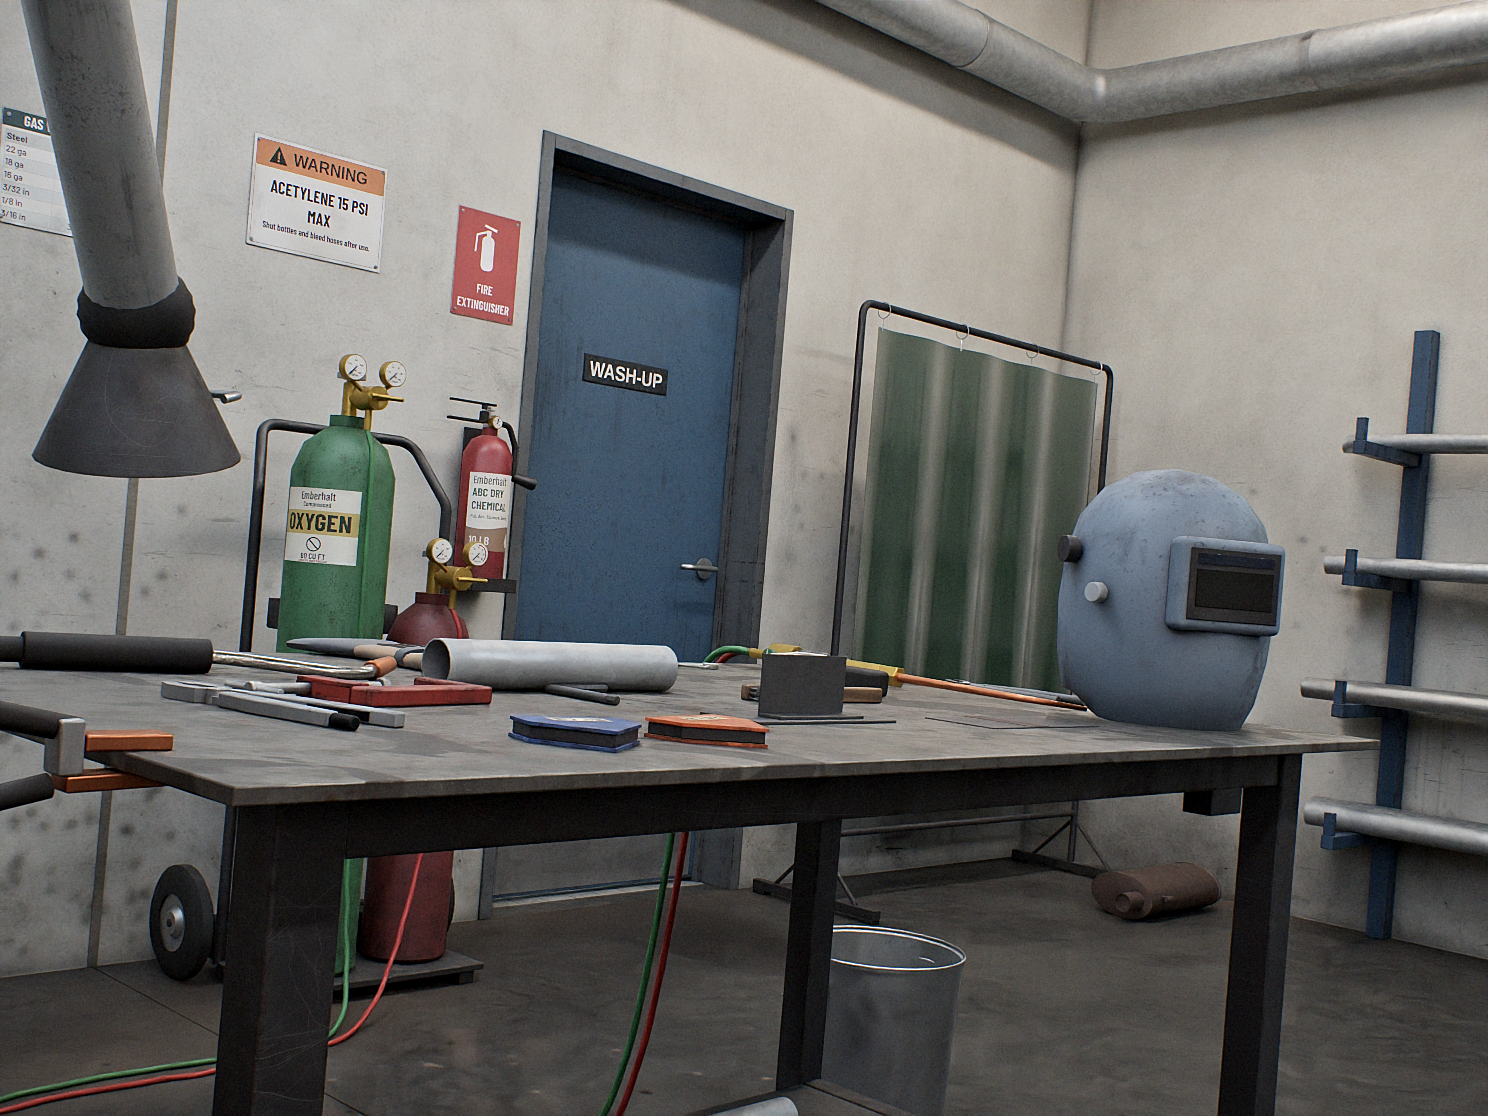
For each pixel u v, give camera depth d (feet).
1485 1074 11.986
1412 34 16.531
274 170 12.419
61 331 11.345
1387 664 16.882
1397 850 16.877
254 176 12.305
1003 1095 10.492
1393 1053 12.346
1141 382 19.368
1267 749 5.690
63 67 7.741
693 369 16.398
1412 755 16.840
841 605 15.912
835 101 16.938
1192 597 5.928
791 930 8.003
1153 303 19.319
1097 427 19.761
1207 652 5.995
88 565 11.573
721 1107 7.445
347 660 6.052
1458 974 15.383
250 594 11.623
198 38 11.938
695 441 16.475
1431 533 16.839
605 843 15.908
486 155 13.822
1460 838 15.476
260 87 12.309
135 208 8.311
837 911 15.847
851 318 17.317
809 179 16.722
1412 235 17.173
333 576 11.272
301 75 12.546
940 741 4.789
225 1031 3.258
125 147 8.090
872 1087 8.681
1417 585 16.858
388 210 13.165
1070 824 19.194
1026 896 17.469
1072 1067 11.249
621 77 14.842
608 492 15.682
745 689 5.707
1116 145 19.818
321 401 12.827
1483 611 16.426
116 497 11.690
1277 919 6.288
